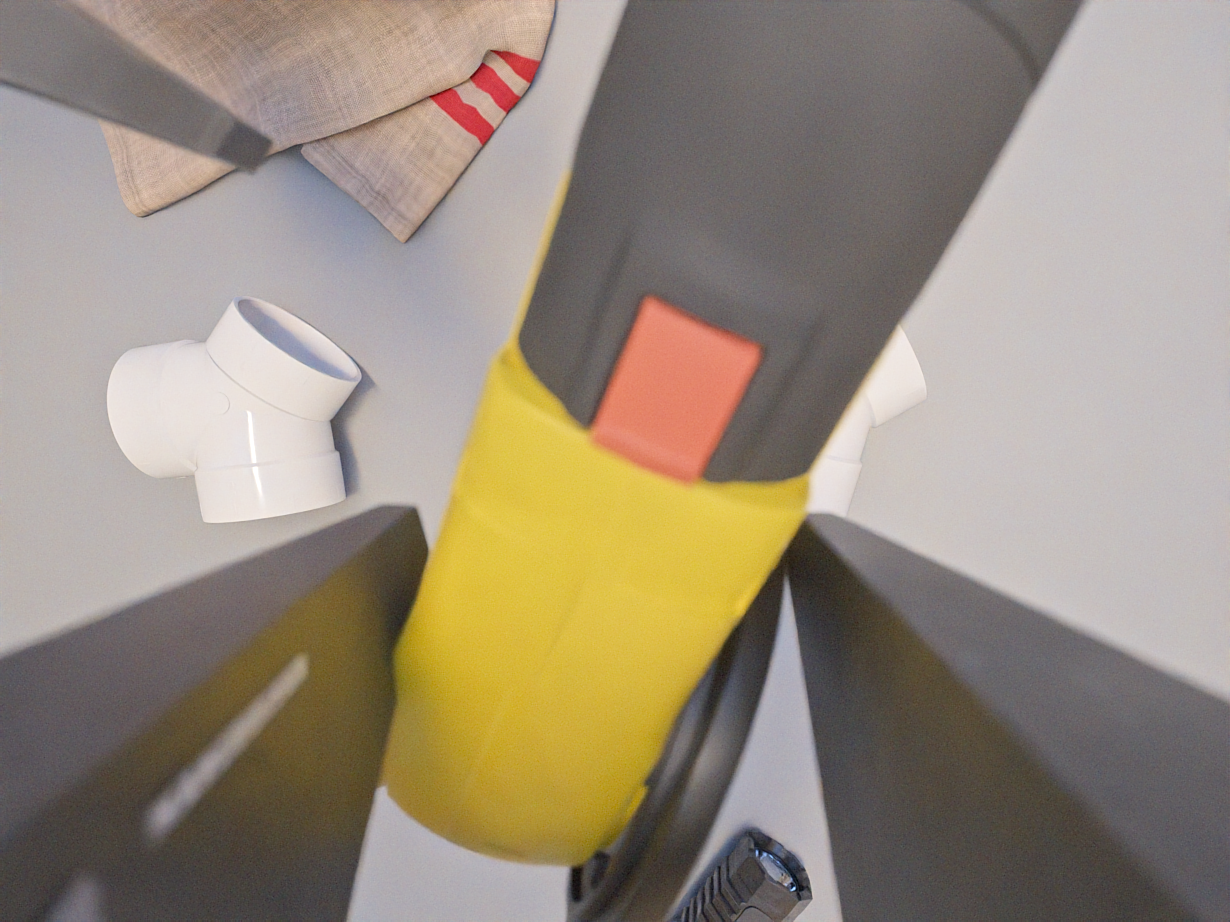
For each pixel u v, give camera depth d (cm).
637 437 7.1
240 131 8.8
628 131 6.6
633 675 8.8
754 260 6.4
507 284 32.8
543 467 7.6
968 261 30.7
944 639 6.2
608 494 7.6
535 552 8.1
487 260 32.7
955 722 5.6
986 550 32.1
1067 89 29.5
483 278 32.8
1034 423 31.2
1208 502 30.9
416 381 33.8
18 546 37.0
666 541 7.7
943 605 7.1
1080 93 29.4
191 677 5.3
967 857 5.4
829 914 35.1
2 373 35.8
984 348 31.1
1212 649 31.7
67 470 36.2
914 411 31.7
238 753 5.8
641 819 9.8
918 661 6.3
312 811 7.3
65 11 7.4
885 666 7.1
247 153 9.2
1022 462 31.5
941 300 31.0
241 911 5.9
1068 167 29.8
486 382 7.9
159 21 31.0
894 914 6.8
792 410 7.3
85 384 35.5
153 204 33.2
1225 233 29.5
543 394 7.7
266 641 6.3
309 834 7.2
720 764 9.3
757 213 6.2
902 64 5.7
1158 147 29.4
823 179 6.1
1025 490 31.6
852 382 7.5
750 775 34.6
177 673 5.4
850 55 5.7
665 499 7.5
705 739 9.3
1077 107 29.5
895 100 5.8
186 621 6.3
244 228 33.7
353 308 33.6
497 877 36.6
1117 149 29.6
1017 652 6.0
